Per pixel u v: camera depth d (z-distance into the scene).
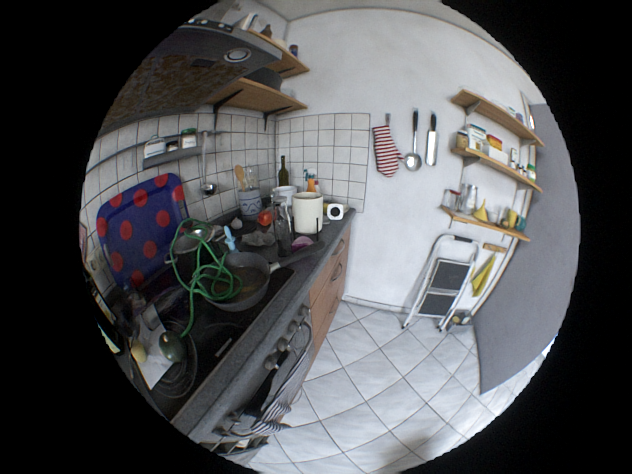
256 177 0.883
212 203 0.622
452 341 0.804
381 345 0.922
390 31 0.348
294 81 0.724
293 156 0.959
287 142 0.930
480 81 0.295
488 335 0.582
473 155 0.476
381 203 0.902
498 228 0.496
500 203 0.579
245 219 0.744
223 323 0.250
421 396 0.472
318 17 0.367
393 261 1.026
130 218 0.214
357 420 0.406
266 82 0.443
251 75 0.373
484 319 0.732
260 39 0.129
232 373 0.159
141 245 0.267
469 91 0.304
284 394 0.251
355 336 1.011
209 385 0.115
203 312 0.258
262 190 0.965
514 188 0.483
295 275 0.426
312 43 0.539
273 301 0.337
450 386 0.450
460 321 0.953
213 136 0.516
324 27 0.434
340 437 0.288
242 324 0.261
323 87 0.703
